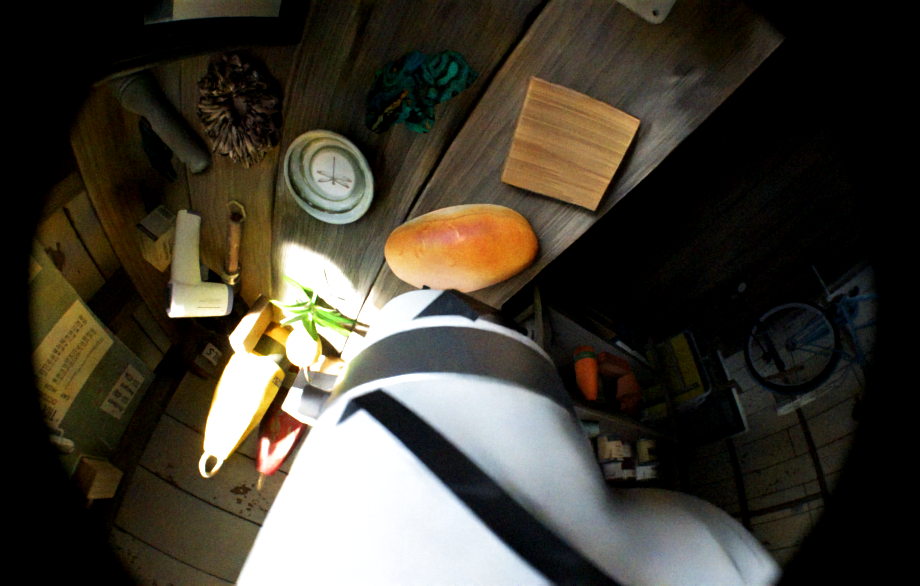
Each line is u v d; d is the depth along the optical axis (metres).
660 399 1.417
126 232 0.266
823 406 0.804
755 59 0.091
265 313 0.414
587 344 1.218
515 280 0.310
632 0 0.097
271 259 0.349
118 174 0.207
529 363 0.061
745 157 0.707
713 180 0.830
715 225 0.972
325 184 0.240
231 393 0.365
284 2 0.101
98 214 0.198
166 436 0.517
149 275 0.358
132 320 0.421
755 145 0.654
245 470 0.610
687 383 1.317
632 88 0.145
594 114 0.151
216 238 0.326
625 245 1.180
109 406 0.301
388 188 0.246
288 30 0.122
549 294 1.271
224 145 0.199
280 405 0.512
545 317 1.017
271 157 0.228
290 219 0.287
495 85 0.167
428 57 0.152
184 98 0.171
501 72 0.159
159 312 0.423
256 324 0.391
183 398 0.602
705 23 0.091
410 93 0.174
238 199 0.271
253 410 0.385
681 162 0.828
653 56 0.123
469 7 0.126
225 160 0.231
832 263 0.826
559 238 0.259
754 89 0.511
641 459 1.016
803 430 0.845
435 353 0.057
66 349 0.187
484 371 0.053
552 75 0.154
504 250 0.224
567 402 0.058
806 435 0.814
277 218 0.288
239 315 0.437
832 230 0.709
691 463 1.523
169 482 0.460
